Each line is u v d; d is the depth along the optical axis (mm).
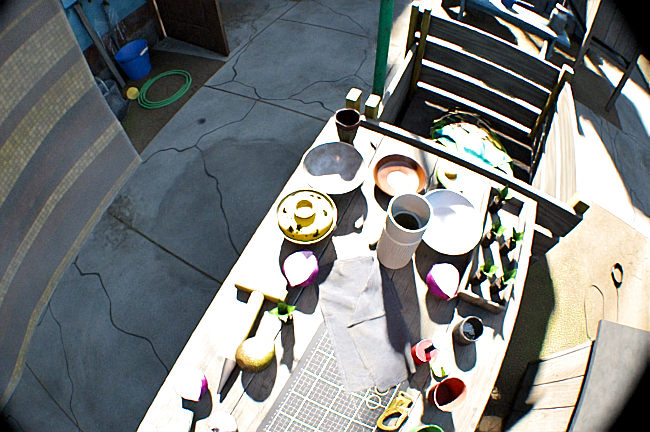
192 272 1520
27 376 1193
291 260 687
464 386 519
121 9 2029
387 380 600
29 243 223
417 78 1591
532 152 1442
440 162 860
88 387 1214
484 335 632
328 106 2005
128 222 1667
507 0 1936
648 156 1785
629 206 1557
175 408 582
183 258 1556
